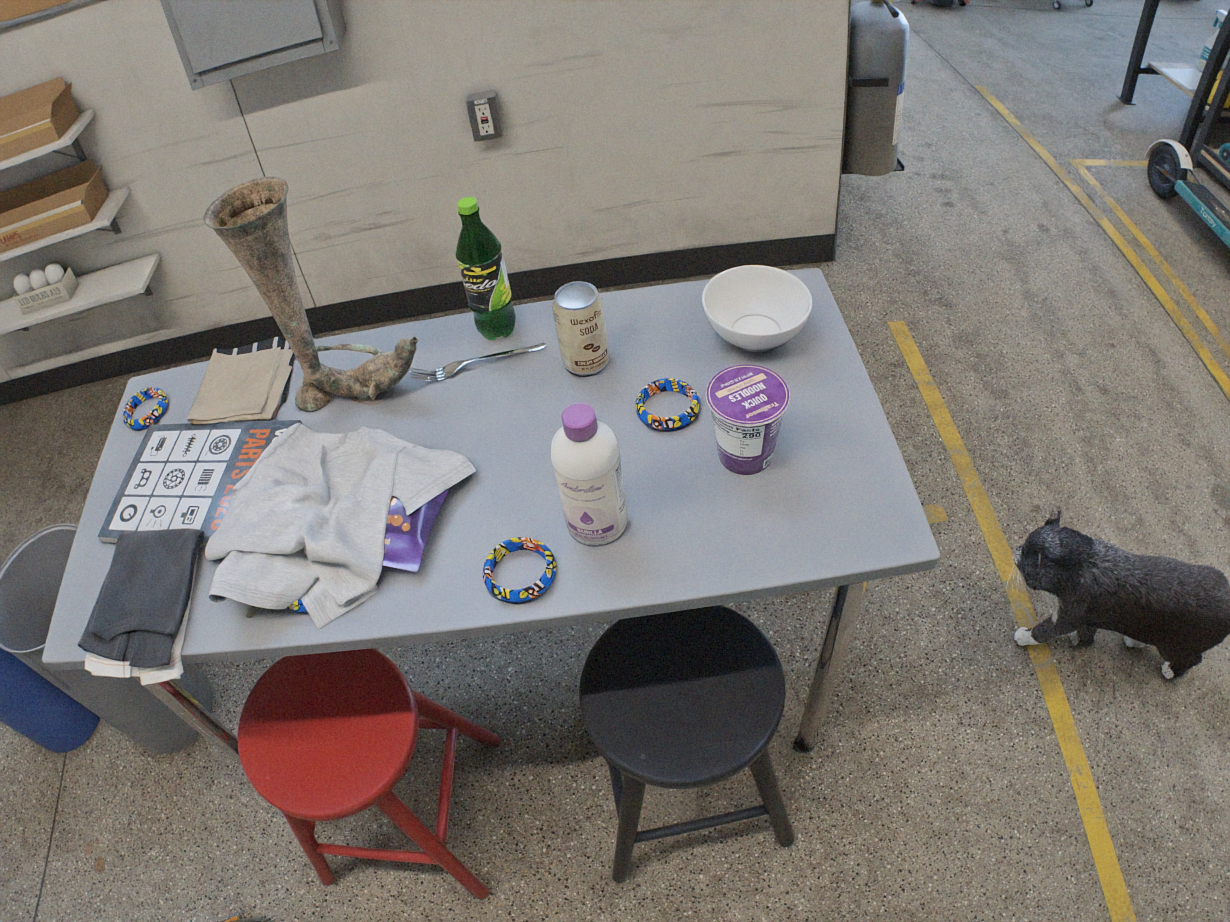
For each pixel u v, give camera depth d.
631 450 1.053
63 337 2.283
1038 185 2.654
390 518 0.968
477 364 1.181
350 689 1.193
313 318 2.389
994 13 3.827
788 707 1.573
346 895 1.394
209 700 1.665
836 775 1.473
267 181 0.948
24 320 2.020
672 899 1.356
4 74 1.606
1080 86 3.215
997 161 2.765
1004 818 1.365
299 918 1.364
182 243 2.115
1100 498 1.794
